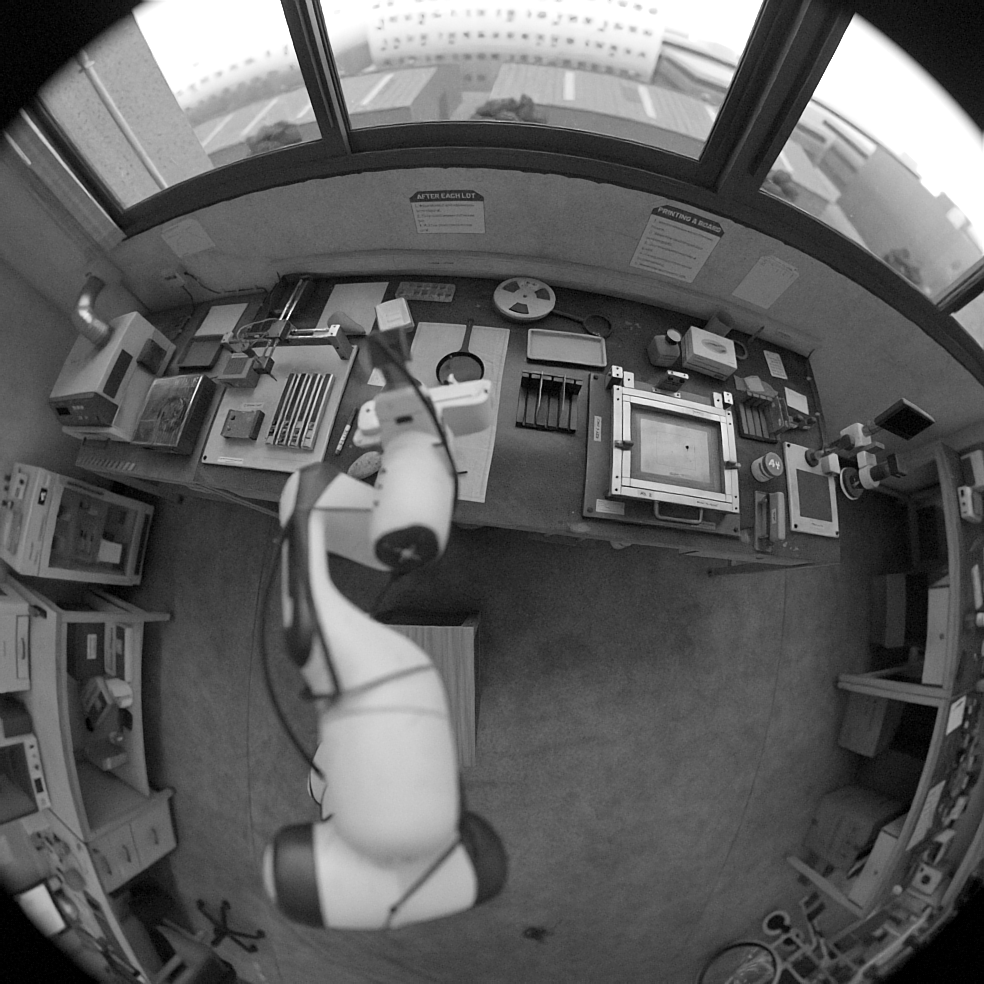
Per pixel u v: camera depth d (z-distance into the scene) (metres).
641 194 0.630
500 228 0.817
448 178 0.665
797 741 1.336
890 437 1.228
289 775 1.322
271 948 0.949
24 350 0.725
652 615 1.516
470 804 1.319
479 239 0.864
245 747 1.343
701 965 0.908
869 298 0.624
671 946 1.005
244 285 1.030
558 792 1.333
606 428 0.872
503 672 1.465
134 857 0.745
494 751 1.383
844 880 0.970
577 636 1.499
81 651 1.041
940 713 0.649
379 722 0.223
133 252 0.728
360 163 0.610
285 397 0.871
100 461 0.916
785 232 0.580
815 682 1.410
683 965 0.930
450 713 0.817
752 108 0.326
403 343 0.362
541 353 0.934
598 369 0.928
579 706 1.429
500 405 0.900
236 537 1.581
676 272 0.846
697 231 0.686
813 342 0.878
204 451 0.861
